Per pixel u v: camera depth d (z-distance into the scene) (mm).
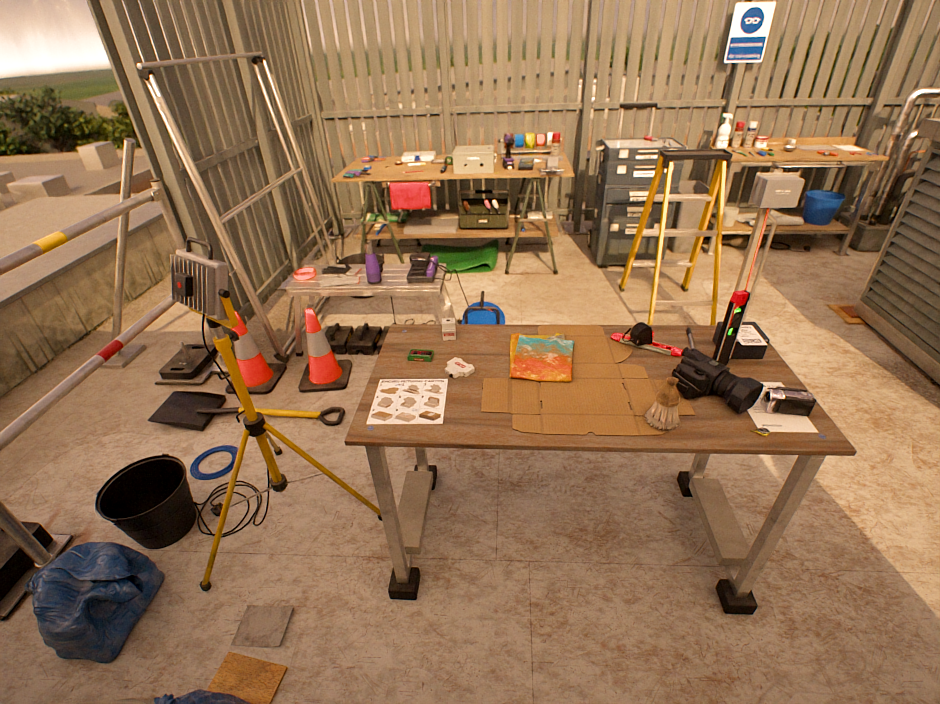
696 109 3989
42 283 3034
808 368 2709
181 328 3394
